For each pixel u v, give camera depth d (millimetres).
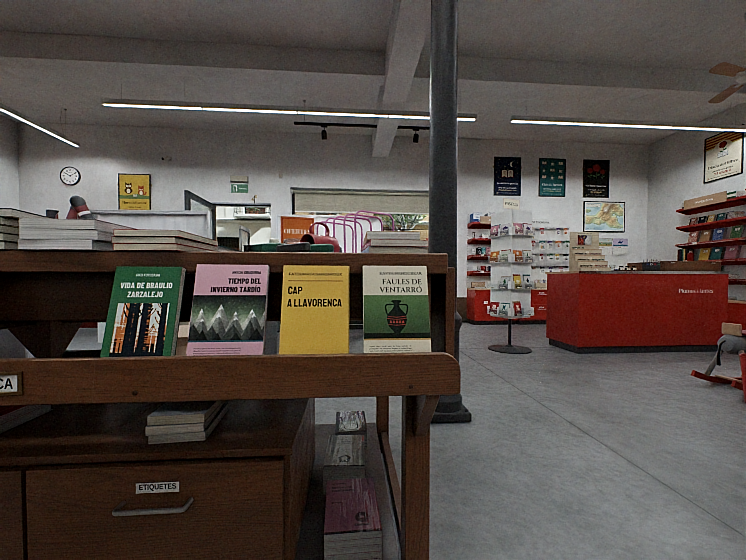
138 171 5696
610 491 1255
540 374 2799
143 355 599
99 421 865
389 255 691
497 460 1468
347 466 1046
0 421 802
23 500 684
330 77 3836
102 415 903
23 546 684
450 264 1891
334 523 808
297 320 626
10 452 710
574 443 1621
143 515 700
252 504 717
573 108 5047
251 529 718
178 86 4493
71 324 1527
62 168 5602
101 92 4642
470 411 2011
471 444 1609
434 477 1341
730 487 1280
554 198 6281
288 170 5890
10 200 5420
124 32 3509
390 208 6177
